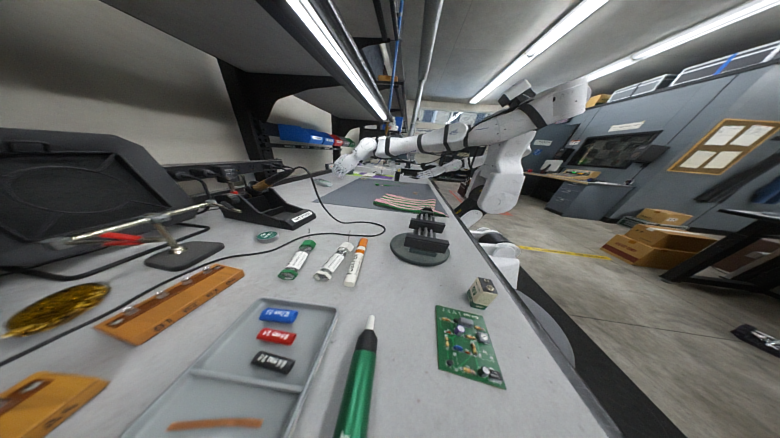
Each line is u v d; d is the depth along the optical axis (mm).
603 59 2350
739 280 1305
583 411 127
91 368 127
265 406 115
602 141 4659
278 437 103
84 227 225
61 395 105
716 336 877
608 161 4906
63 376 112
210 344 148
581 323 886
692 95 2024
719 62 1896
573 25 1761
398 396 127
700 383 671
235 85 504
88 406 110
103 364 130
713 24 1616
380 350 155
